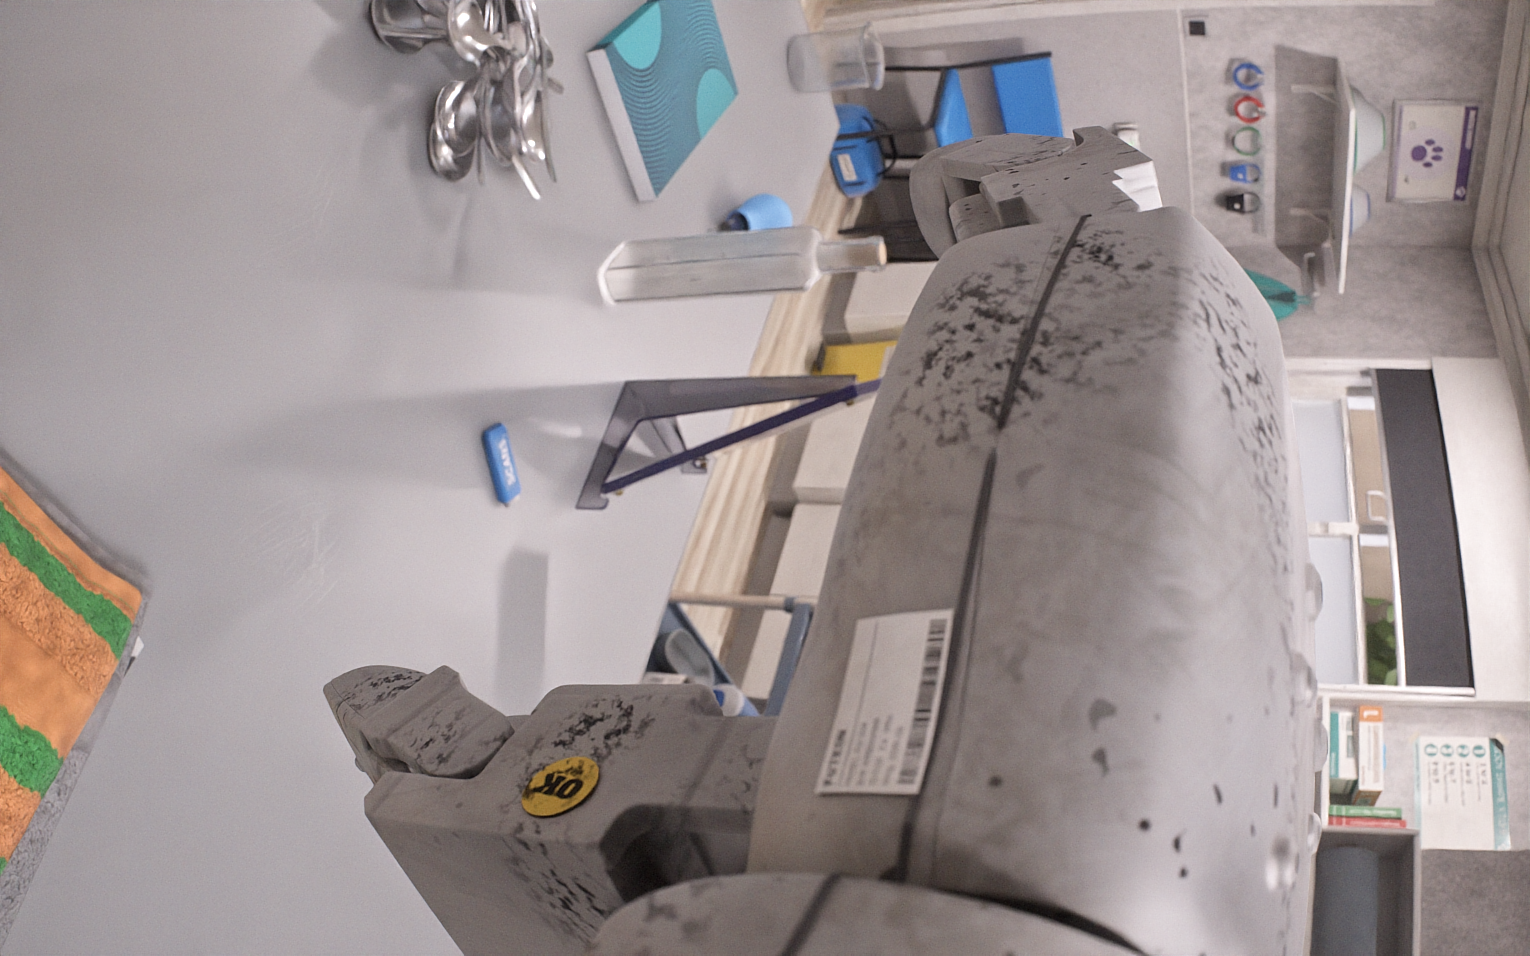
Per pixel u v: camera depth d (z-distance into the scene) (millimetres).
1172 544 71
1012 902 61
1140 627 68
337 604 541
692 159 906
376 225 557
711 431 958
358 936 548
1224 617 70
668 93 827
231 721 472
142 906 415
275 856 495
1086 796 63
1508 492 2857
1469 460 2968
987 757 67
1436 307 3428
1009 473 78
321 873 525
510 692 688
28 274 362
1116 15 3278
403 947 583
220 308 460
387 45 537
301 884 511
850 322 3567
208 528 460
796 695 81
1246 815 66
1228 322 89
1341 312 3548
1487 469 2928
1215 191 3732
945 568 77
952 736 69
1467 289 3432
